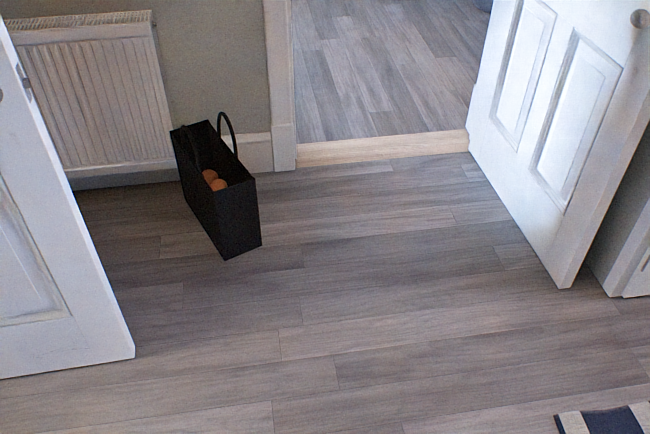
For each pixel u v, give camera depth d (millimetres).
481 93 2318
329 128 2664
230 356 1742
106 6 1861
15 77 1057
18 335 1552
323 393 1650
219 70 2084
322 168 2438
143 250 2075
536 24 1854
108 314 1564
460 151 2530
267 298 1911
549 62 1803
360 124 2690
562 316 1856
